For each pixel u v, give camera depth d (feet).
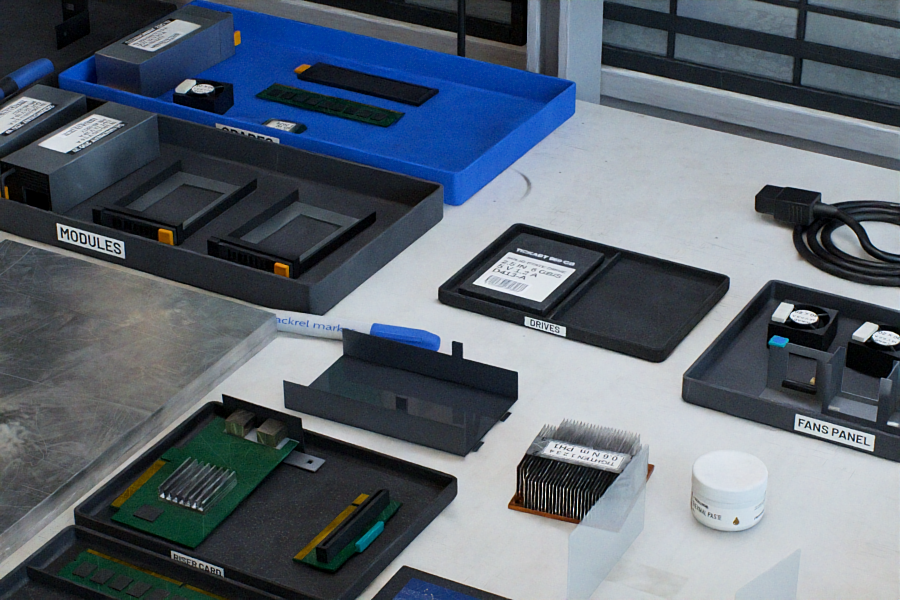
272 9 6.937
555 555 4.272
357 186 5.646
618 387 4.828
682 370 4.893
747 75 6.220
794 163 5.843
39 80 6.179
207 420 4.686
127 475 4.467
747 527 4.338
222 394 4.593
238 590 4.119
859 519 4.379
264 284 5.111
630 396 4.795
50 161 5.533
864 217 5.526
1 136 5.666
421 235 5.457
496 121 6.061
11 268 5.189
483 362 4.924
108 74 6.172
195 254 5.182
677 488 4.477
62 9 6.643
